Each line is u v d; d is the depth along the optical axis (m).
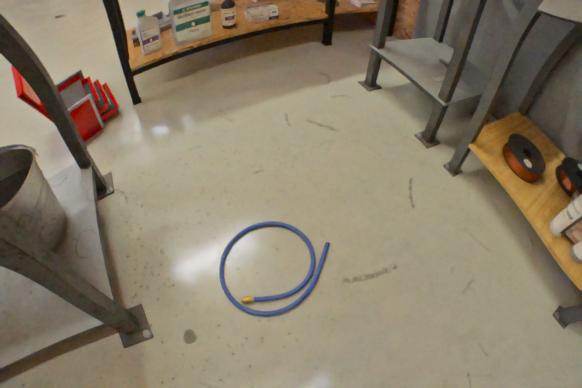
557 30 0.874
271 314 0.813
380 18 1.101
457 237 0.972
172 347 0.752
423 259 0.927
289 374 0.733
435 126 1.131
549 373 0.687
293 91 1.359
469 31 0.761
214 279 0.874
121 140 1.177
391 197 1.054
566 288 0.845
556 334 0.753
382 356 0.762
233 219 0.987
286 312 0.830
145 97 1.340
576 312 0.718
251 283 0.873
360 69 1.494
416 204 1.041
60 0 2.627
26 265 0.356
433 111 1.100
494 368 0.710
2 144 1.186
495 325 0.791
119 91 1.383
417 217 1.012
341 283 0.881
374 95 1.371
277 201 1.030
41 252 0.388
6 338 0.565
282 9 1.490
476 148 0.974
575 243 0.753
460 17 1.242
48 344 0.565
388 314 0.830
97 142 1.174
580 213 0.671
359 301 0.852
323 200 1.038
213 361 0.741
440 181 1.103
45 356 0.672
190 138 1.181
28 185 0.555
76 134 0.801
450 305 0.840
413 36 1.634
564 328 0.758
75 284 0.482
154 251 0.911
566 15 0.500
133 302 0.813
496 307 0.826
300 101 1.319
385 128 1.246
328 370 0.741
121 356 0.714
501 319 0.801
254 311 0.813
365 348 0.776
